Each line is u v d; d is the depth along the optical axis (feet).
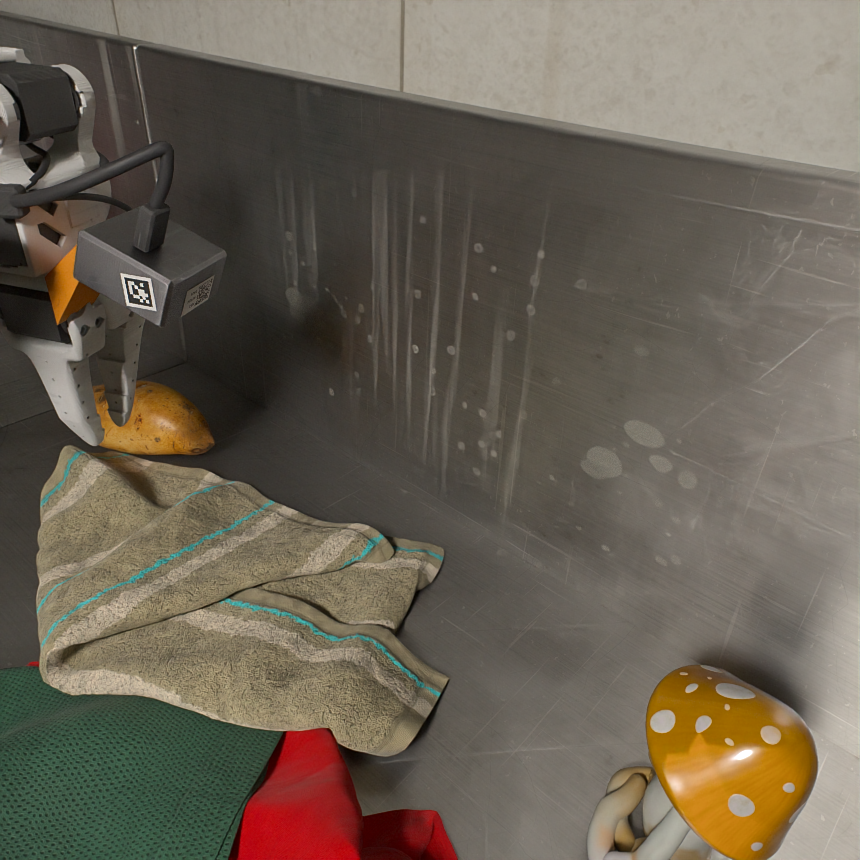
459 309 1.366
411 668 1.234
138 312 0.981
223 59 1.588
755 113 0.988
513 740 1.162
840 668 1.128
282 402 1.906
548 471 1.372
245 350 1.930
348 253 1.514
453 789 1.091
